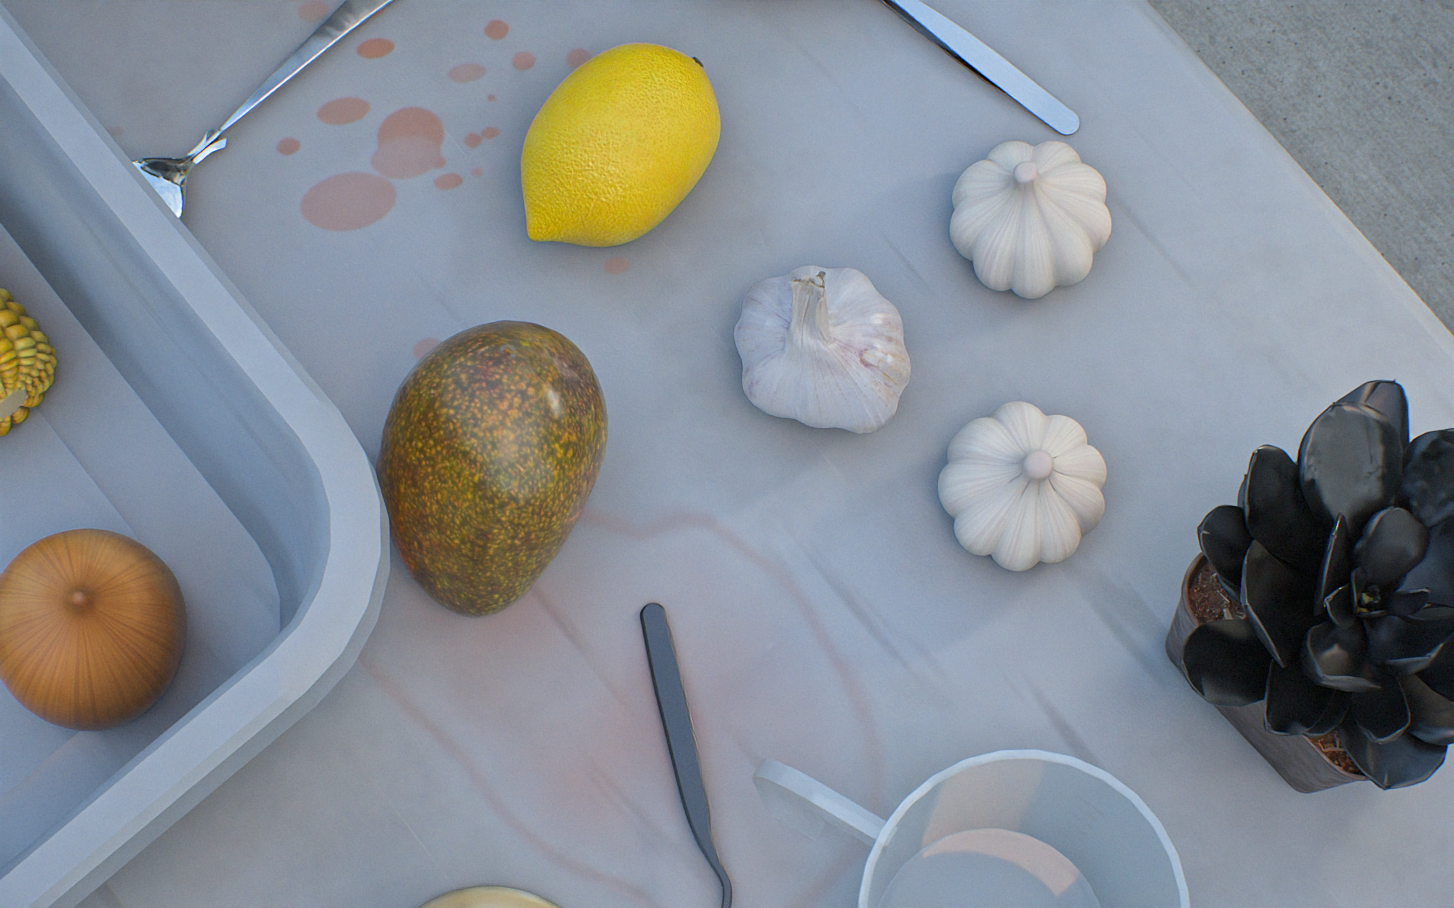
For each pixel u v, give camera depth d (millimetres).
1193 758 807
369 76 878
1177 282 852
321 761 811
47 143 734
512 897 790
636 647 820
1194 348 846
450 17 883
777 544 829
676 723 807
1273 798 803
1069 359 845
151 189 729
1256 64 1680
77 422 840
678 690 811
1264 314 849
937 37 870
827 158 866
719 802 806
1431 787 803
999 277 833
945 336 848
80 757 808
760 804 805
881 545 828
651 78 816
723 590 825
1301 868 797
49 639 762
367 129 872
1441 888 794
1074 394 842
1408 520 725
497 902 787
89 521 829
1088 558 826
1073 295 851
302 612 693
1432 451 722
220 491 825
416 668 819
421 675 818
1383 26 1688
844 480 835
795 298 783
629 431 840
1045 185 819
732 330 850
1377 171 1658
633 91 812
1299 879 796
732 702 814
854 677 816
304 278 857
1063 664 816
